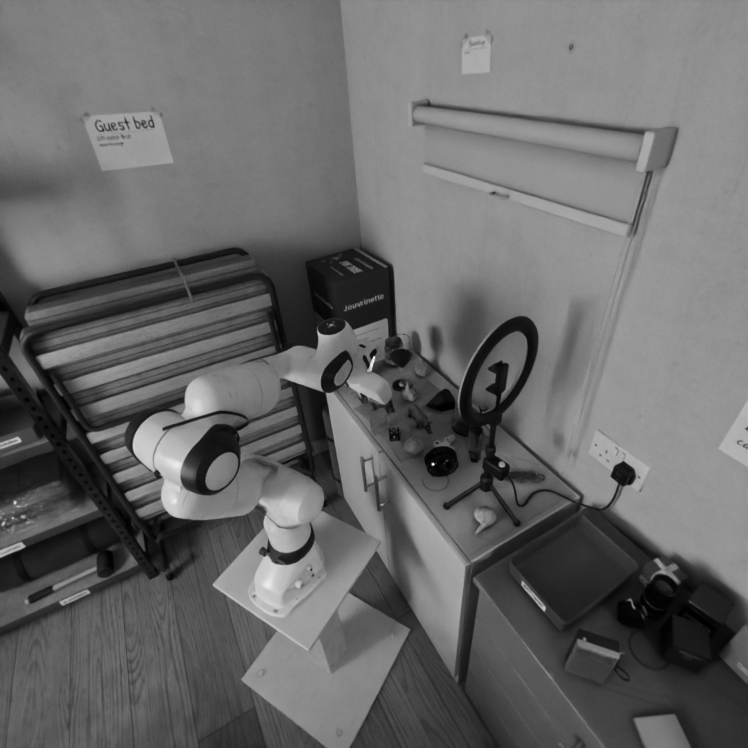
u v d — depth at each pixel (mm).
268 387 854
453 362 1601
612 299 935
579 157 871
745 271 705
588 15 784
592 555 1070
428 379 1663
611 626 944
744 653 832
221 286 1389
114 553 1902
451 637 1362
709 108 674
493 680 1198
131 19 1238
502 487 1248
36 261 1411
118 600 1858
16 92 1200
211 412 766
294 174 1662
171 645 1705
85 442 1429
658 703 832
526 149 976
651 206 799
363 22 1383
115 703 1561
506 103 1005
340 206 1815
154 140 1401
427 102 1232
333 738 1440
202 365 1519
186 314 1404
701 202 726
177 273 1521
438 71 1163
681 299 808
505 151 1031
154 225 1521
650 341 890
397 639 1669
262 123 1525
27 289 1436
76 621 1797
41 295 1395
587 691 853
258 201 1648
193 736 1474
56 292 1410
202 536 2084
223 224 1629
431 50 1160
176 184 1492
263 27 1392
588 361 1048
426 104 1233
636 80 751
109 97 1298
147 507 1687
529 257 1102
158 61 1311
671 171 750
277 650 1660
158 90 1344
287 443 1895
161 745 1459
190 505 785
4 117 1213
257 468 999
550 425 1247
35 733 1502
